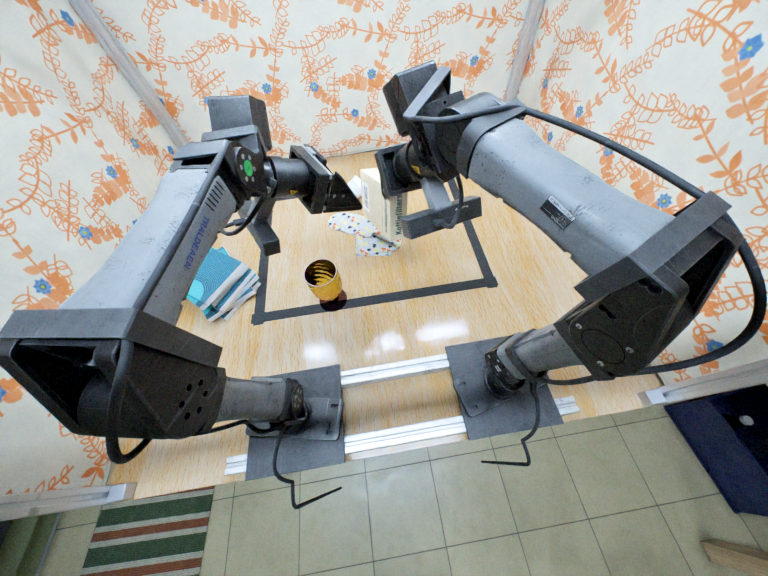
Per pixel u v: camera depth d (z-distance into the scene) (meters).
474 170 0.295
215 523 1.238
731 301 0.465
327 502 1.256
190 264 0.265
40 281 0.514
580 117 0.716
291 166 0.429
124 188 0.718
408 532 1.188
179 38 0.749
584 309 0.272
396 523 1.206
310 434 0.554
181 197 0.274
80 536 1.239
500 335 0.686
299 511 1.244
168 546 1.202
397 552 1.158
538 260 0.794
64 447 0.512
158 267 0.205
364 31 0.798
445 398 0.618
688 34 0.468
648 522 1.165
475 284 0.764
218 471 0.569
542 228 0.265
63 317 0.190
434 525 1.196
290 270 0.821
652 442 1.309
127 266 0.228
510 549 1.145
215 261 0.718
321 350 0.690
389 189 0.458
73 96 0.628
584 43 0.673
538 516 1.193
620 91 0.600
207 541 1.208
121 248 0.240
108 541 1.221
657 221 0.213
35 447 0.472
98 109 0.682
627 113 0.594
